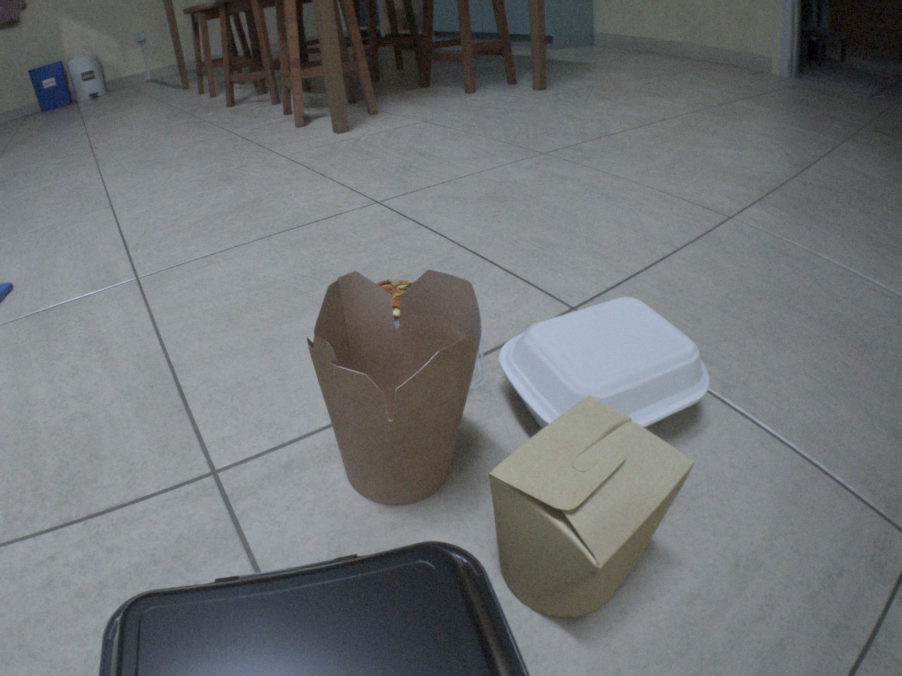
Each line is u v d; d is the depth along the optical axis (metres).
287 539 0.380
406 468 0.358
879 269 0.449
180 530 0.403
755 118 1.114
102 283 0.843
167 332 0.677
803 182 0.722
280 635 0.244
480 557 0.331
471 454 0.416
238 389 0.552
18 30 3.817
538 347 0.409
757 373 0.393
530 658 0.257
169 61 4.387
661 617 0.247
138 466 0.474
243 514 0.408
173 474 0.459
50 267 0.949
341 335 0.413
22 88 4.028
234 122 1.836
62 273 0.913
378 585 0.260
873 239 0.509
